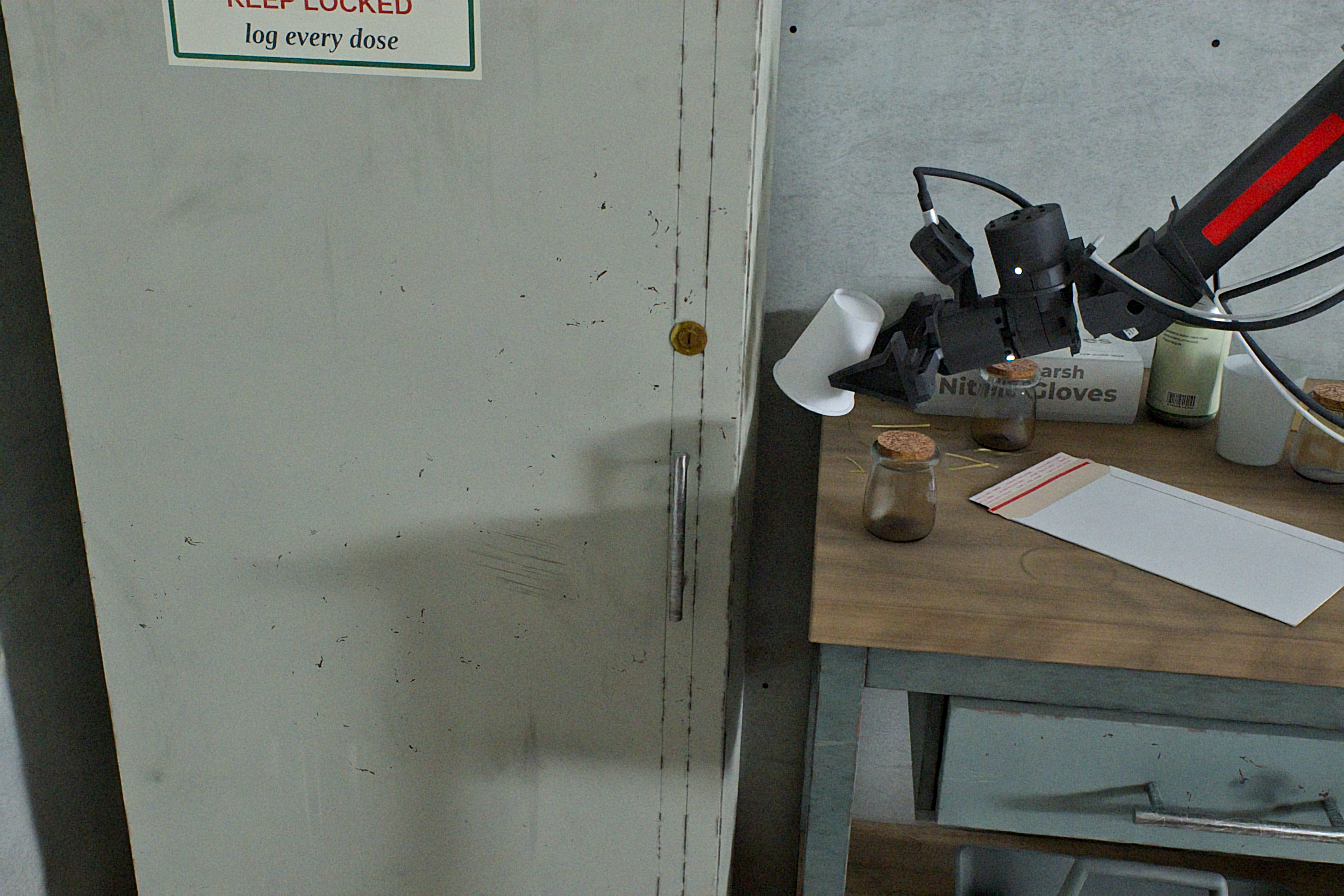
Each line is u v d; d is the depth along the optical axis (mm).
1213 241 1083
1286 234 1463
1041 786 1088
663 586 1297
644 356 1211
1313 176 1043
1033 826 1104
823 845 1144
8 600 1508
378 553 1319
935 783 1169
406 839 1448
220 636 1377
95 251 1234
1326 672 1009
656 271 1180
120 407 1291
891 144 1475
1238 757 1058
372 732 1400
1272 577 1085
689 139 1134
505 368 1231
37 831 1601
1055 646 1026
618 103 1130
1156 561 1103
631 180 1153
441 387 1245
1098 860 1435
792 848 1841
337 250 1207
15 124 1458
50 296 1256
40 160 1207
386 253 1203
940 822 1112
